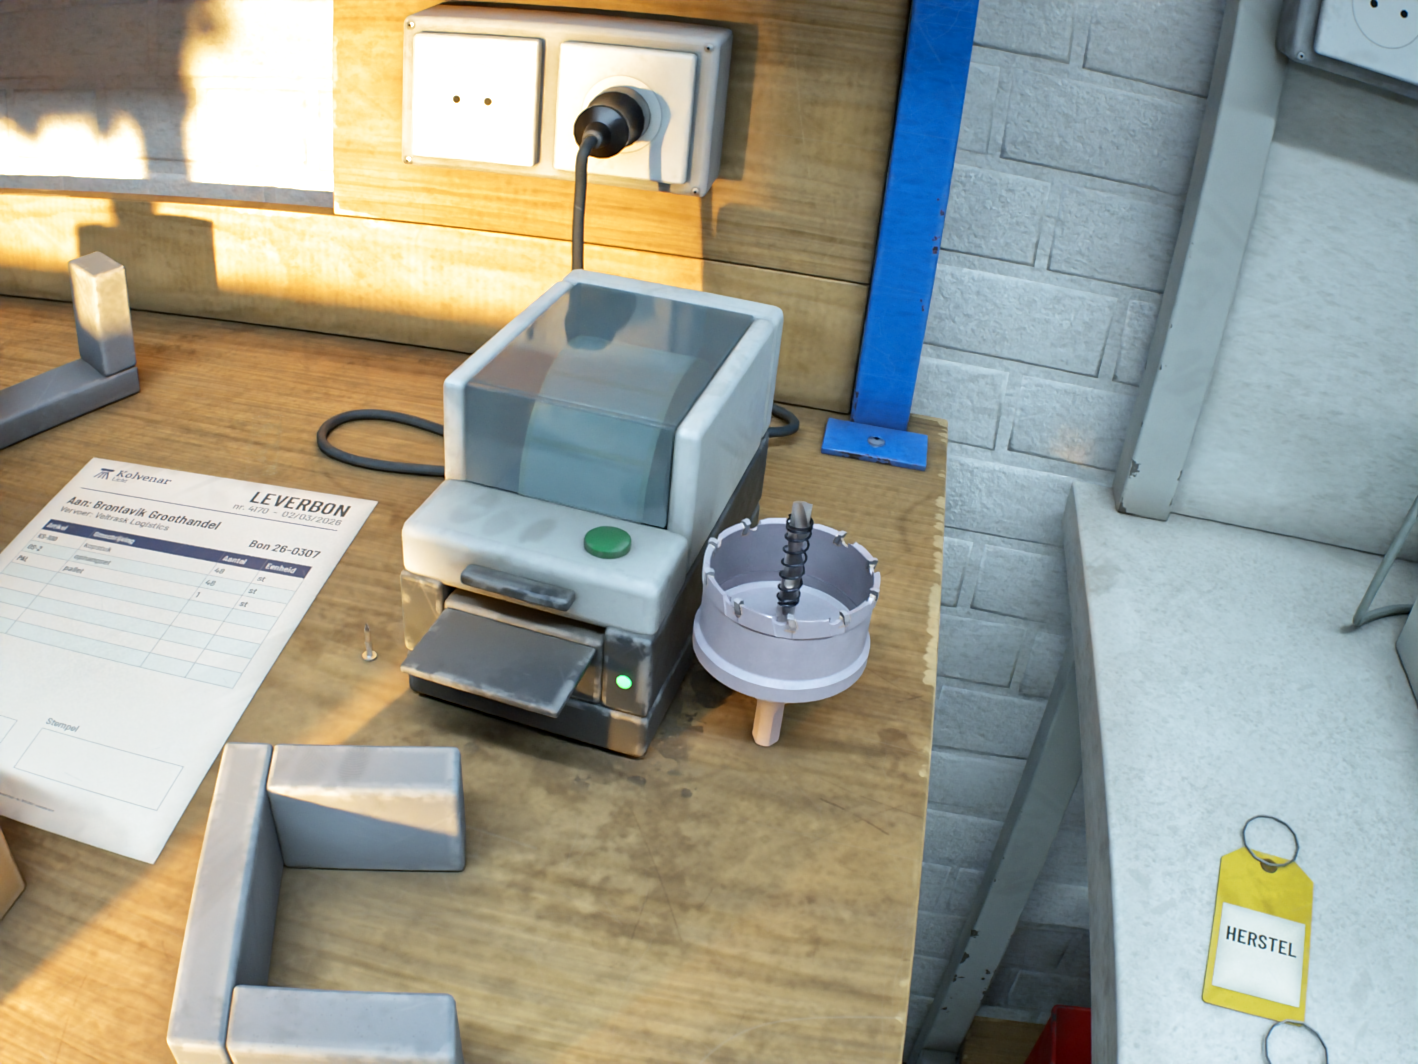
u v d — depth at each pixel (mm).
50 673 552
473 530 519
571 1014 432
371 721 555
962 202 813
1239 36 639
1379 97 647
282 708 555
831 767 559
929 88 702
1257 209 709
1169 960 504
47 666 556
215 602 615
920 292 776
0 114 903
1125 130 760
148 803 491
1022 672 1021
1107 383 866
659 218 799
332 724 550
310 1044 353
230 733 536
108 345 762
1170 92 740
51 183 934
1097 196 789
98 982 408
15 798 479
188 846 476
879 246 766
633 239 810
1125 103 750
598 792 533
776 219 784
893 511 752
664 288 631
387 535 683
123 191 927
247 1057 350
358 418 788
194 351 861
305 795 450
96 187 929
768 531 547
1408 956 501
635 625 507
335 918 456
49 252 901
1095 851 592
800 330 824
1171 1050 461
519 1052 414
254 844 423
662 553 517
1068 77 751
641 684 521
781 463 788
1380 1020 468
